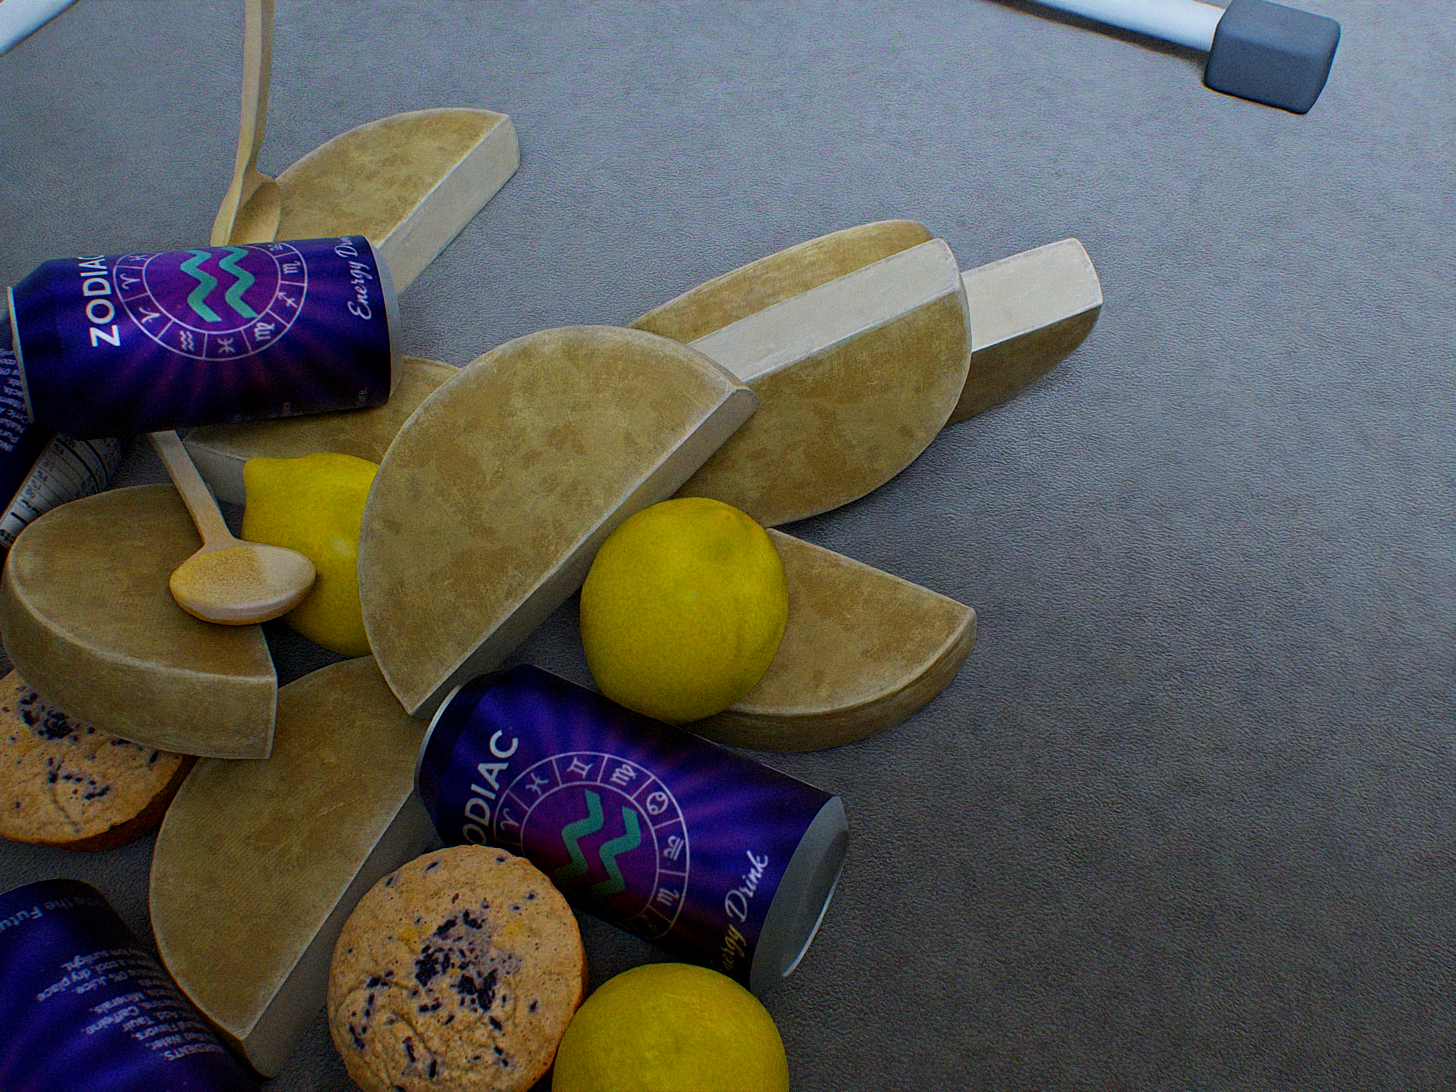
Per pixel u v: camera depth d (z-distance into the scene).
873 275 0.482
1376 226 0.654
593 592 0.452
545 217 0.674
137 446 0.600
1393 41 0.731
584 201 0.679
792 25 0.754
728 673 0.445
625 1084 0.379
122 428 0.519
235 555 0.491
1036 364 0.551
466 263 0.657
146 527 0.515
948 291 0.464
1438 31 0.735
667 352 0.454
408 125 0.669
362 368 0.534
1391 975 0.458
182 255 0.520
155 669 0.443
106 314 0.499
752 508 0.518
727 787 0.436
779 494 0.515
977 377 0.545
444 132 0.664
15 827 0.464
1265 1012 0.452
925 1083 0.443
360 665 0.505
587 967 0.437
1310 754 0.503
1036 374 0.561
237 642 0.463
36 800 0.465
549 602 0.475
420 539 0.470
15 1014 0.402
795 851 0.423
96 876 0.490
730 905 0.423
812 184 0.682
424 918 0.427
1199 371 0.607
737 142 0.701
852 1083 0.444
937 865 0.484
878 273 0.482
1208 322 0.623
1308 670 0.523
